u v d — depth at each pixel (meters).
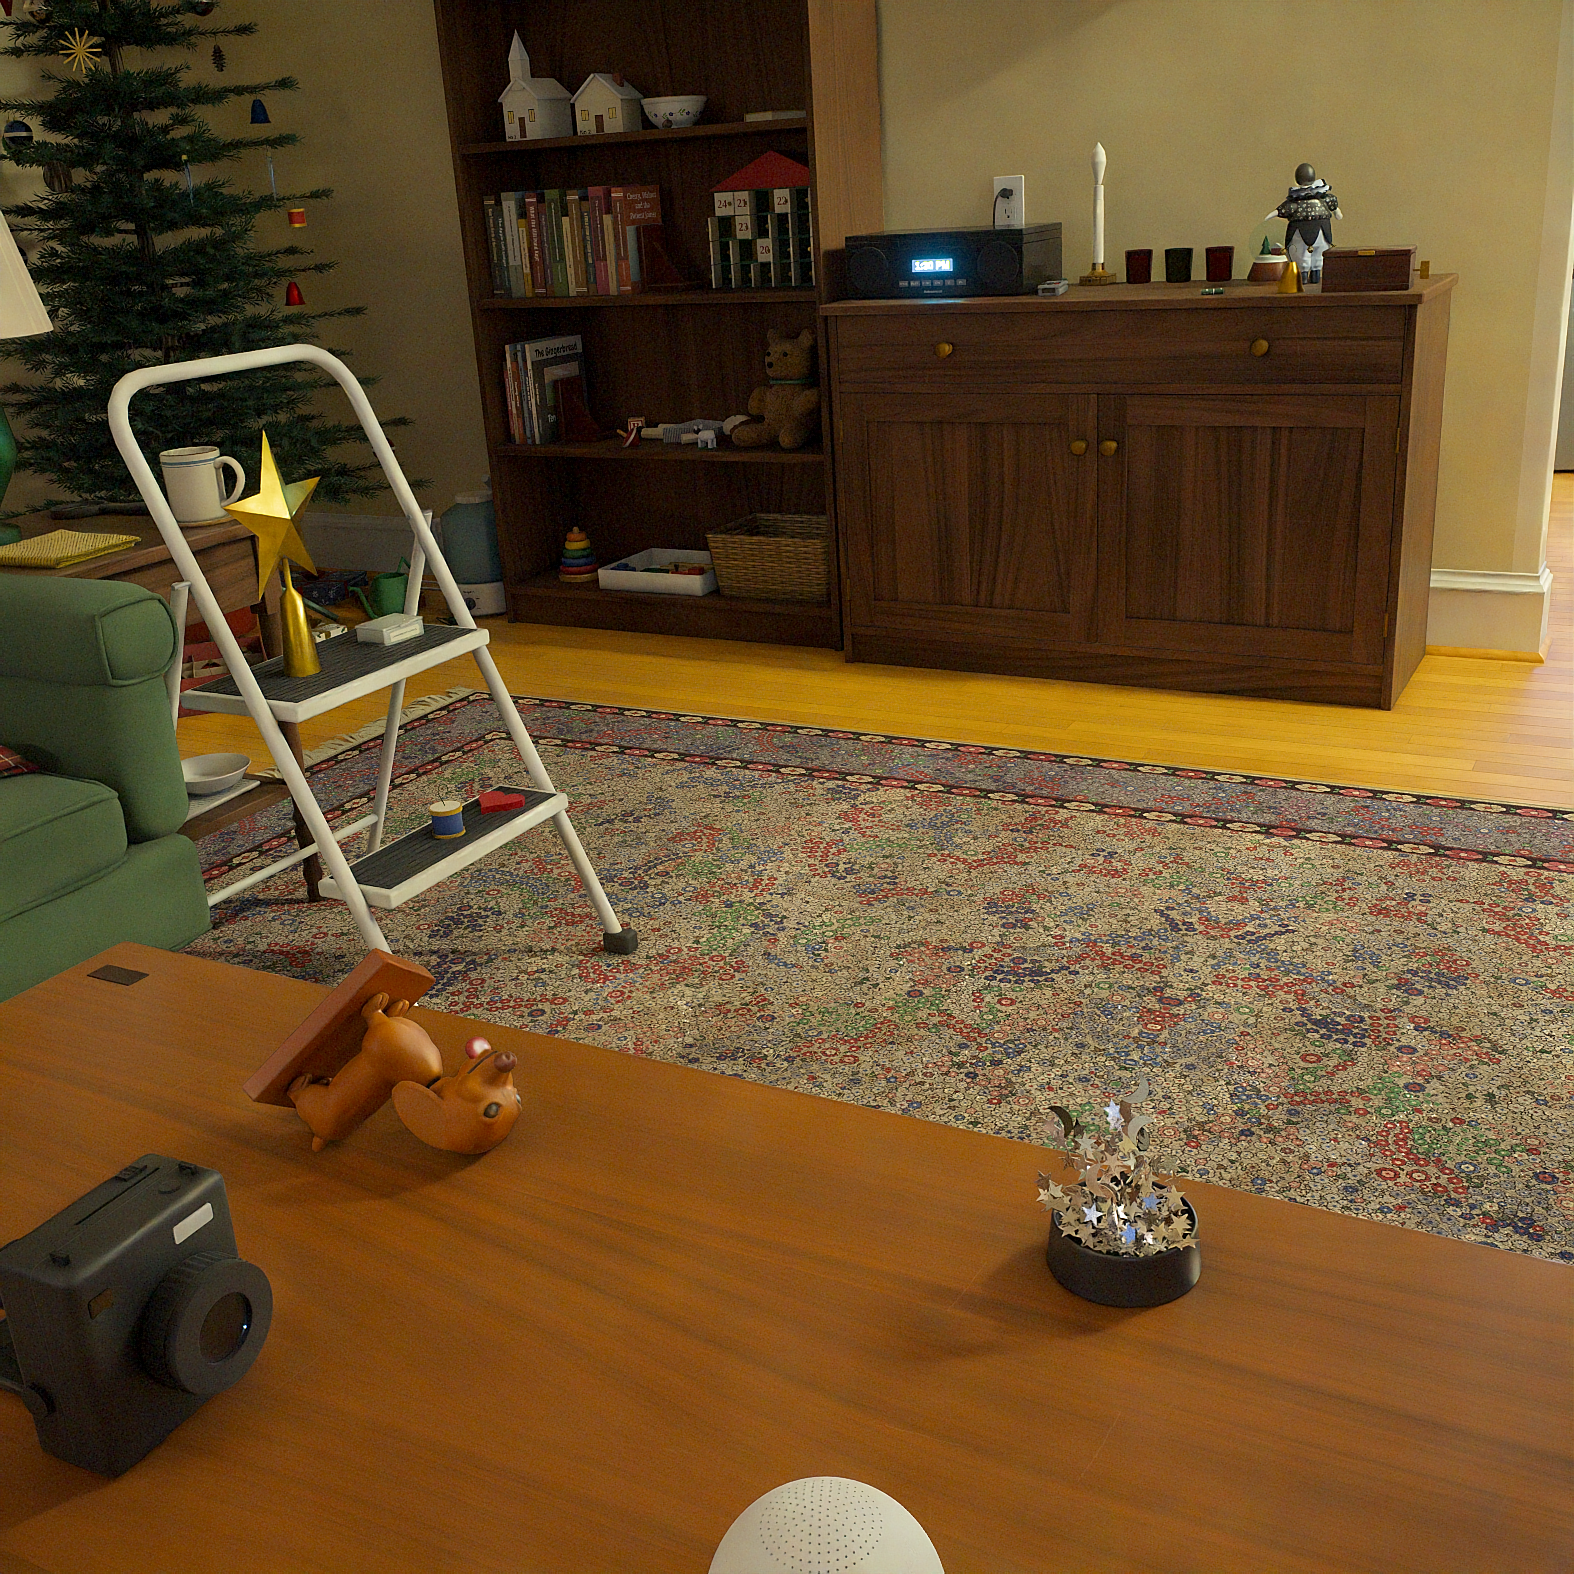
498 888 2.660
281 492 2.070
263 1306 0.868
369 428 2.306
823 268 3.587
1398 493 3.092
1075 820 2.783
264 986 1.343
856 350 3.513
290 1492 0.813
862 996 2.237
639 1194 1.034
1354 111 3.314
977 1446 0.814
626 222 3.852
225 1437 0.852
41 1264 0.797
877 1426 0.831
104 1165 1.103
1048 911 2.455
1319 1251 0.941
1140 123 3.513
